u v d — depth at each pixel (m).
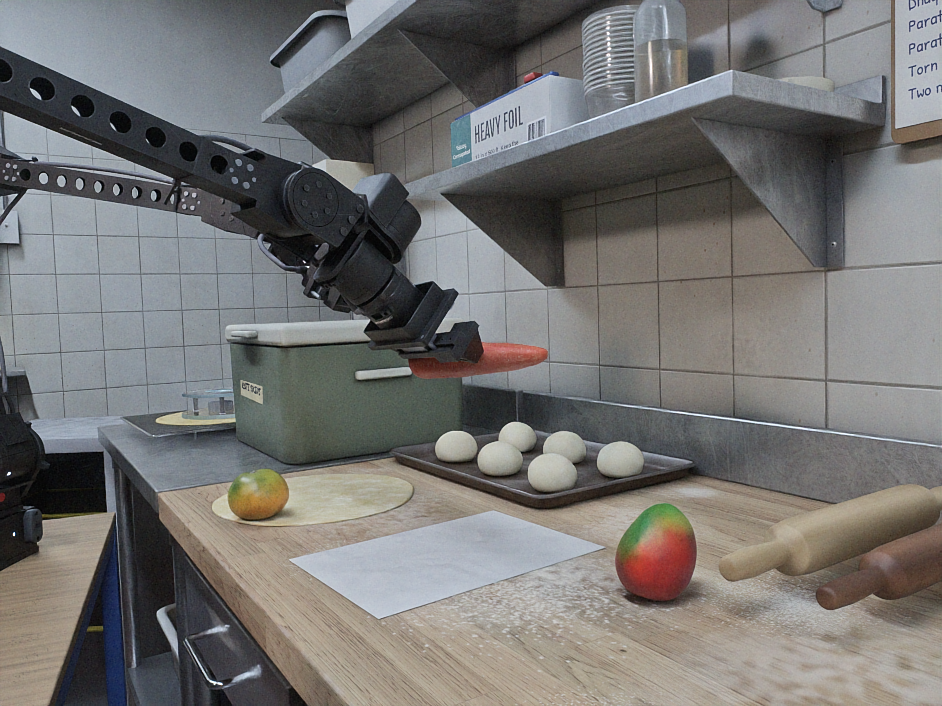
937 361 0.887
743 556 0.631
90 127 0.536
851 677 0.536
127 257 2.959
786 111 0.831
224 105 3.147
